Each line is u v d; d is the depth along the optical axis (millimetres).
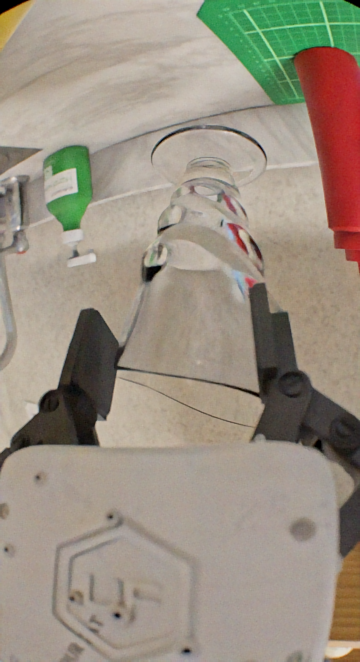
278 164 326
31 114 244
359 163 183
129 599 59
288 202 354
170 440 542
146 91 252
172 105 296
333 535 62
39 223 526
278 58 188
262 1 109
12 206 451
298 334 397
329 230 343
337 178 197
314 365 399
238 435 479
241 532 66
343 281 353
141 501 75
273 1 107
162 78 228
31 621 57
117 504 76
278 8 115
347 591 282
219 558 63
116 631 55
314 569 57
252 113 315
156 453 83
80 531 73
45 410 120
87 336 133
